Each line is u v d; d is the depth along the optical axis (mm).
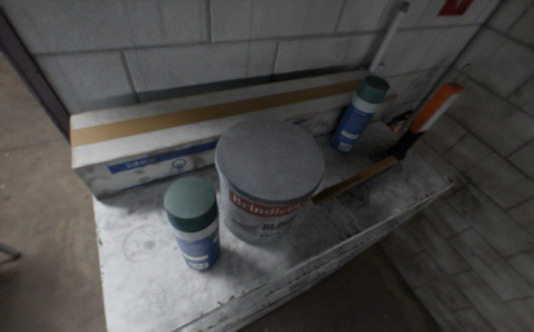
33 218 1817
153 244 446
